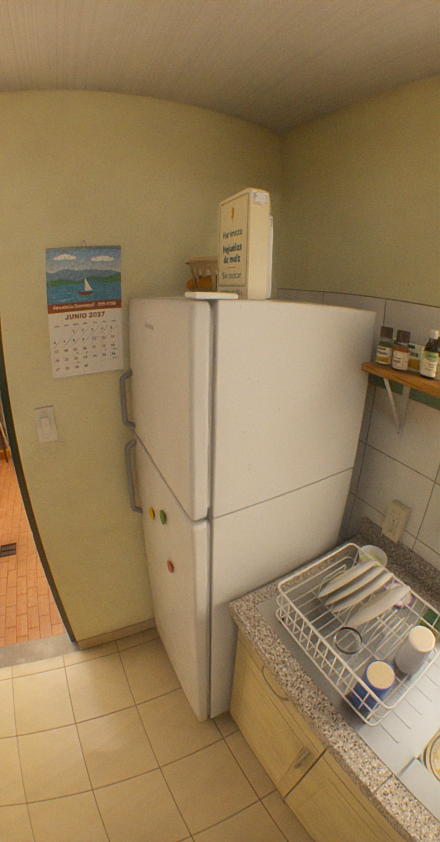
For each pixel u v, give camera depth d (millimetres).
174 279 1186
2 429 3225
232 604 872
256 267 668
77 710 1177
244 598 893
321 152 1014
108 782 889
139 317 940
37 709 1122
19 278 903
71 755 962
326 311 759
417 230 772
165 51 617
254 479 808
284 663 696
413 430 916
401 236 827
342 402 894
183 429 708
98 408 1197
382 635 739
